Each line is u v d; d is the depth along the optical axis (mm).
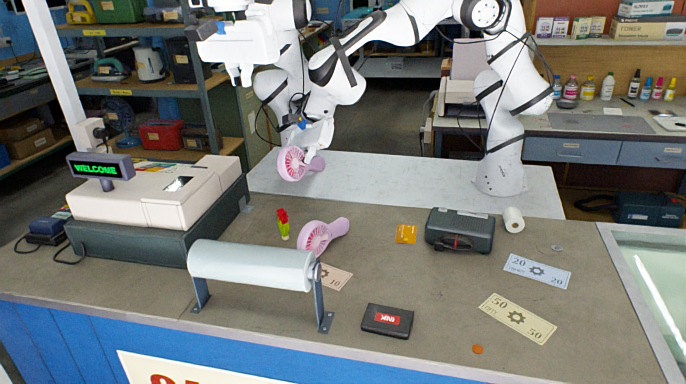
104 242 1126
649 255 1149
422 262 1082
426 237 1131
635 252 1154
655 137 1982
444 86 2309
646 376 775
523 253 1094
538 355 825
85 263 1146
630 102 2370
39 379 1293
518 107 1276
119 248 1123
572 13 2488
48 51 1268
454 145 2918
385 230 1212
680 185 2612
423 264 1075
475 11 1067
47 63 1289
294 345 896
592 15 2470
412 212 1286
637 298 941
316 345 880
